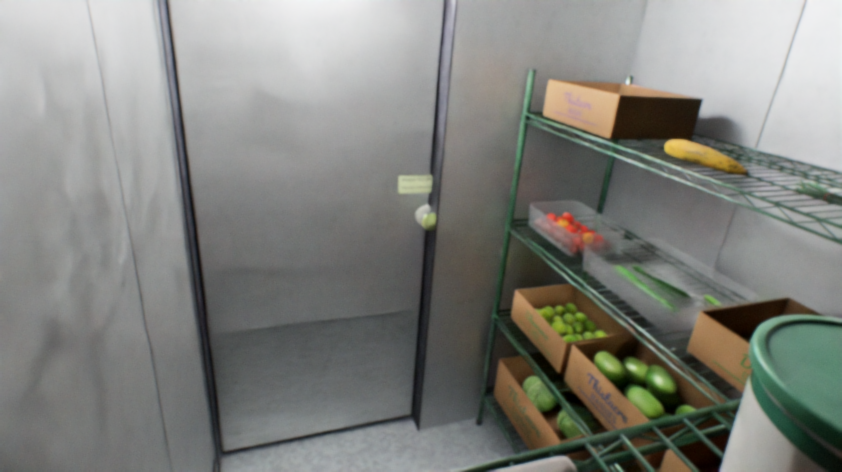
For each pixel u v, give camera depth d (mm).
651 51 1693
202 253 1602
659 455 1288
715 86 1464
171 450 1136
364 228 1762
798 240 1261
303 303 1800
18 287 489
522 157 1731
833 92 1164
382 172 1700
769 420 228
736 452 256
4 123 481
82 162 684
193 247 1542
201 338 1636
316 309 1828
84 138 697
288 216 1650
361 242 1780
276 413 1954
